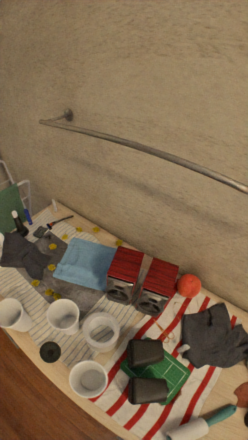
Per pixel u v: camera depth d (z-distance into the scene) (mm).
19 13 412
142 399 341
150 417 382
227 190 435
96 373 458
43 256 732
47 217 896
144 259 760
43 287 645
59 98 577
